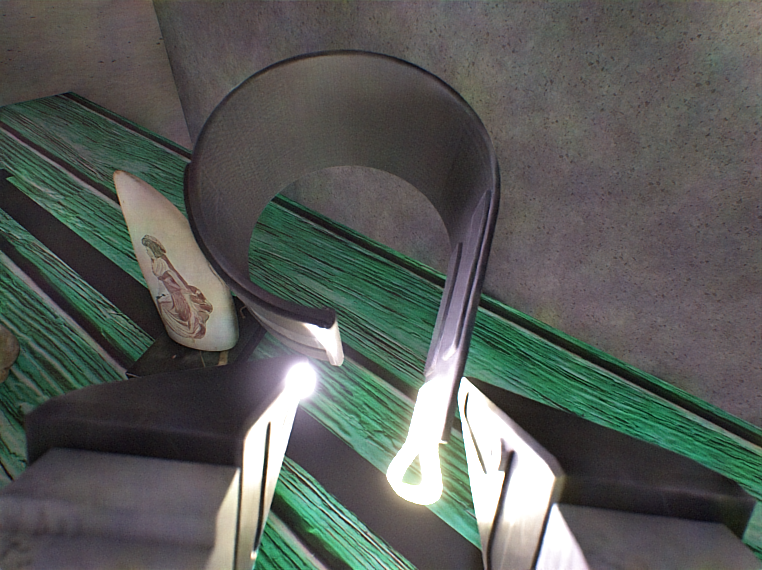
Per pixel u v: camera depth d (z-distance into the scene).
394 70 0.118
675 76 0.441
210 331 0.350
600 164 0.528
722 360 0.553
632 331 0.611
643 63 0.453
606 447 0.068
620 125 0.494
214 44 0.885
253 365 0.094
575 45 0.483
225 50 0.872
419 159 0.146
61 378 0.367
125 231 0.527
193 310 0.335
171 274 0.316
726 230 0.480
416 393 0.366
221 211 0.120
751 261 0.480
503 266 0.698
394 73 0.119
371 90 0.127
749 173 0.443
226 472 0.054
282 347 0.399
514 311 0.444
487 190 0.107
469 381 0.110
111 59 0.934
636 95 0.470
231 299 0.341
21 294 0.440
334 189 0.872
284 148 0.141
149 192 0.291
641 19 0.436
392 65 0.117
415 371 0.383
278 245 0.516
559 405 0.362
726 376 0.560
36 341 0.396
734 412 0.577
